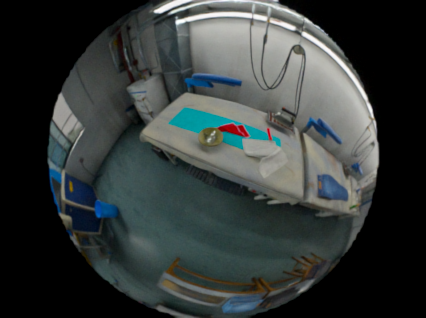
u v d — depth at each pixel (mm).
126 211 1025
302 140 773
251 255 798
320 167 563
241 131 722
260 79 816
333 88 296
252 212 1140
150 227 972
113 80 947
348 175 411
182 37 499
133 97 1087
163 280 310
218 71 935
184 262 742
